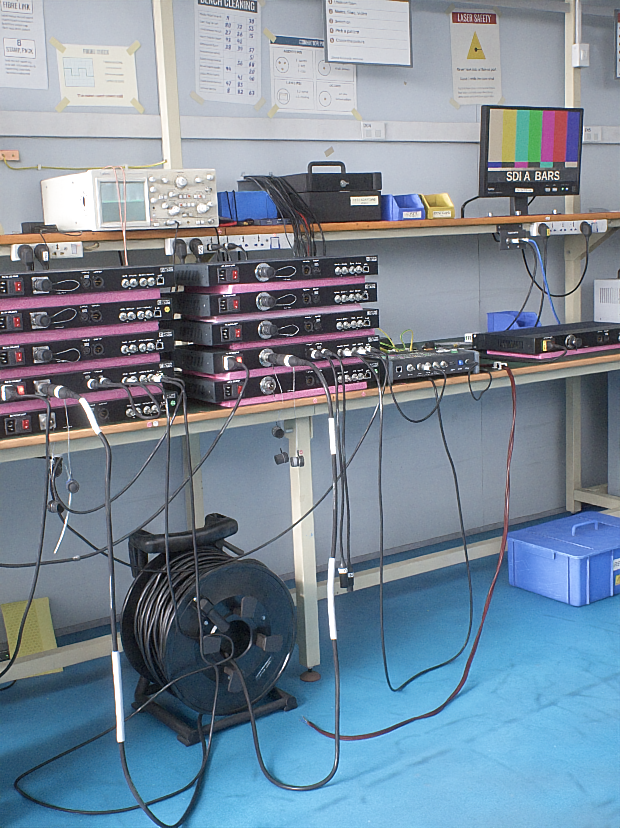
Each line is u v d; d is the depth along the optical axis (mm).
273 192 2851
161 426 2179
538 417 3851
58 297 2081
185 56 2949
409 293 3467
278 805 2021
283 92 3127
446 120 3468
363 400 2496
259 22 3059
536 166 3369
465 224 3085
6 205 2729
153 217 2506
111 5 2819
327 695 2489
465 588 3184
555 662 2622
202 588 2275
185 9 2933
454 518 3687
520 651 2698
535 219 3233
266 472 3248
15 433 2041
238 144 3068
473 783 2070
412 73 3373
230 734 2316
